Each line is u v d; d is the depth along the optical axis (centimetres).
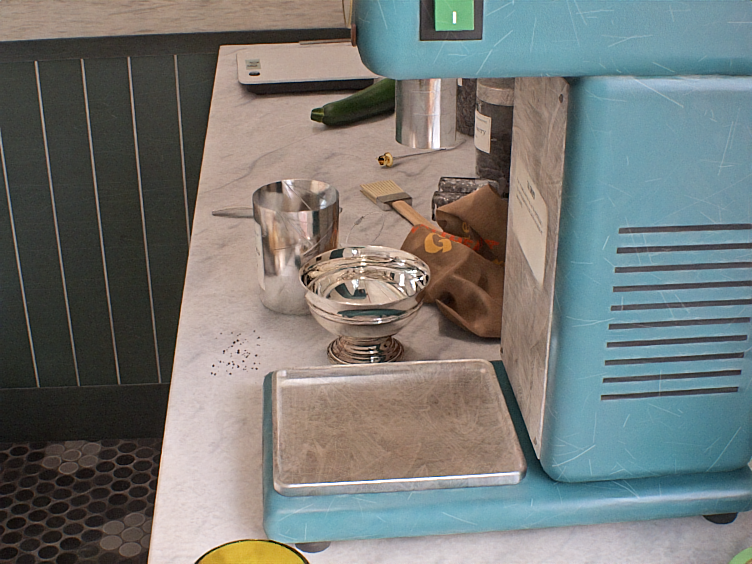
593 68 65.4
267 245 109.4
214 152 154.6
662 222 70.7
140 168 217.6
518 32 63.7
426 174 146.8
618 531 82.1
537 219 77.7
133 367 237.3
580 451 78.2
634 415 77.3
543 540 81.3
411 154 153.6
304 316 112.2
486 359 104.7
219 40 207.2
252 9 206.0
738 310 74.2
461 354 105.5
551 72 65.6
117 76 208.9
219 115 169.0
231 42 207.6
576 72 65.7
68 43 204.8
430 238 114.7
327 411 89.0
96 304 229.9
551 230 73.9
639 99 66.9
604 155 68.3
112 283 228.1
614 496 79.8
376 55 64.1
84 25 204.4
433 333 109.1
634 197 69.8
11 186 216.8
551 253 74.1
